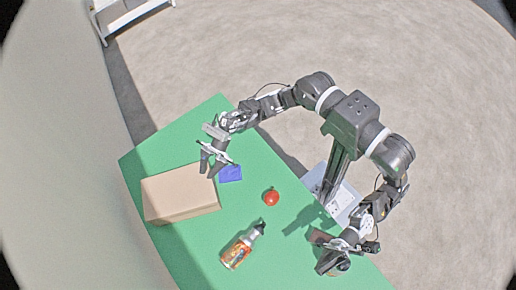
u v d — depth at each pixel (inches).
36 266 11.58
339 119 25.86
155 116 91.74
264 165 43.48
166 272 40.33
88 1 116.09
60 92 35.86
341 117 25.34
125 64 112.23
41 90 27.29
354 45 102.90
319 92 27.99
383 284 31.50
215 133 31.18
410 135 78.25
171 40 116.76
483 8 137.86
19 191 14.21
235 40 110.09
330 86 29.07
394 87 89.29
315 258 35.08
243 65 100.63
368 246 25.87
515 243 50.14
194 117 49.98
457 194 65.44
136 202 41.81
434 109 82.81
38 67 28.00
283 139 81.72
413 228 62.92
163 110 92.78
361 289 31.69
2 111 14.76
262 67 99.03
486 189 63.92
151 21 132.03
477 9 133.97
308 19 115.14
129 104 96.92
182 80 99.94
